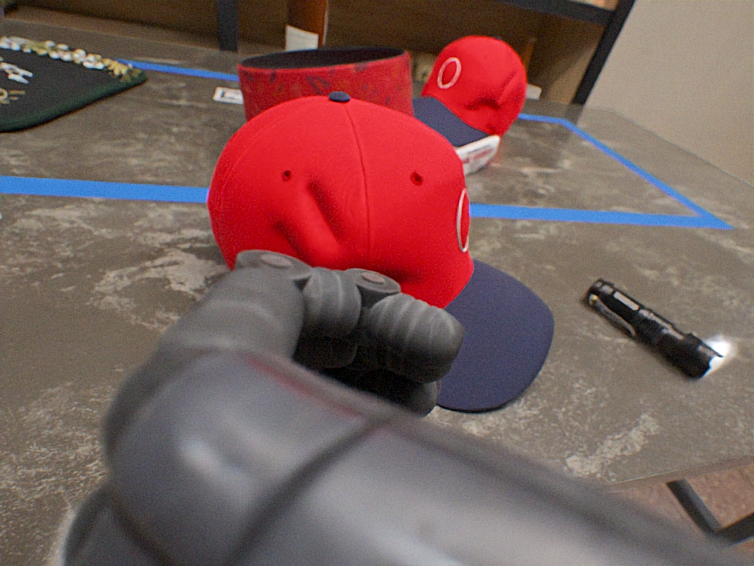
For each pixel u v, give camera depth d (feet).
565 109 3.241
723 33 4.819
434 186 0.770
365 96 1.300
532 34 4.270
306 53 1.710
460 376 0.847
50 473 0.609
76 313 0.840
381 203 0.735
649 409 0.939
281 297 0.202
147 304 0.895
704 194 2.245
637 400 0.954
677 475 0.852
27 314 0.816
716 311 1.326
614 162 2.386
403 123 0.808
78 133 1.427
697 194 2.222
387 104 1.359
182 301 0.921
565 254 1.426
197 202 1.238
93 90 1.616
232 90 2.077
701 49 4.891
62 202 1.113
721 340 1.205
